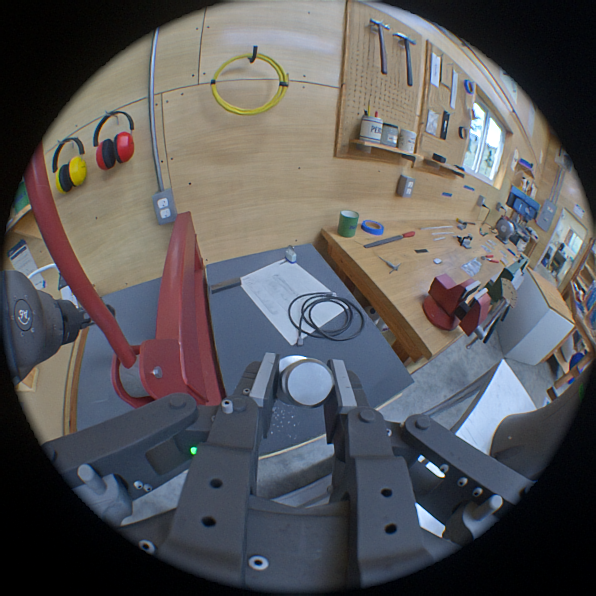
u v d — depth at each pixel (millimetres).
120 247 589
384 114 592
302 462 918
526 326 1116
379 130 566
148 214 576
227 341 496
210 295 604
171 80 287
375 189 891
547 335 937
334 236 862
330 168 743
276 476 845
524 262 635
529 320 1087
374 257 769
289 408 389
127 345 141
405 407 1155
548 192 1697
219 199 670
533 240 1944
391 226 996
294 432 352
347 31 274
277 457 934
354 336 520
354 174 798
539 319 941
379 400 403
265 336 515
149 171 478
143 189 507
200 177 583
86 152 286
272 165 657
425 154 792
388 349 500
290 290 635
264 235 855
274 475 849
